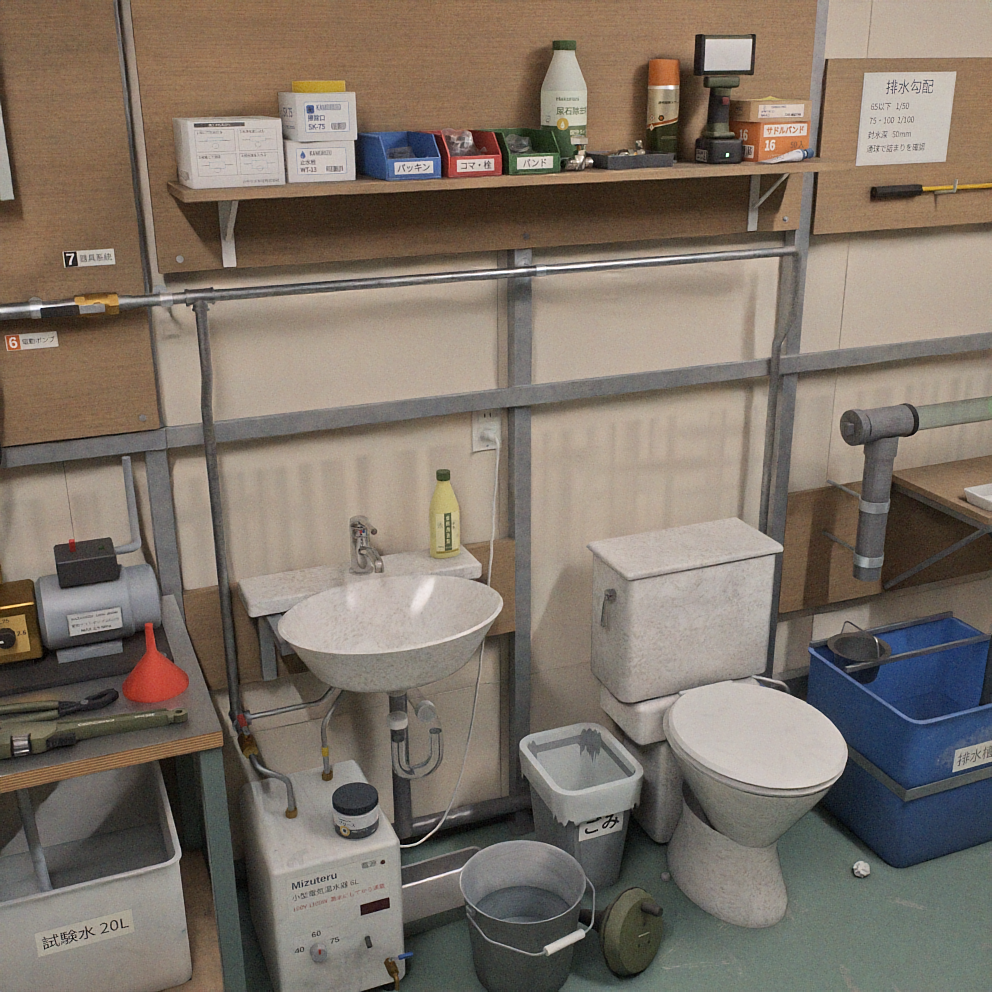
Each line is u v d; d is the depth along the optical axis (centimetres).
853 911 262.7
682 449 280.3
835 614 316.7
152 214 212.8
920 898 266.6
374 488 252.7
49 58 196.5
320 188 202.4
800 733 249.4
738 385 280.6
